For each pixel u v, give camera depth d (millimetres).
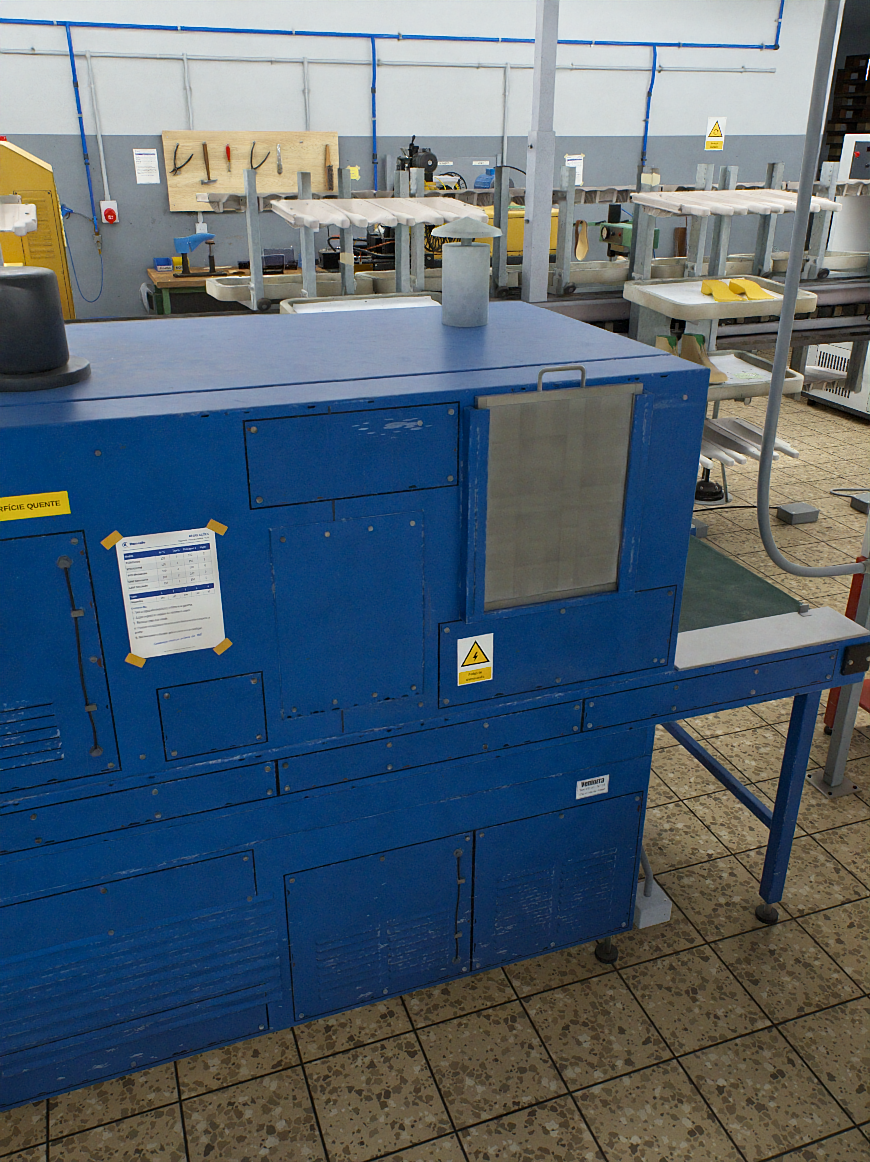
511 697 1866
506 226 3712
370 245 5067
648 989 2248
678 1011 2193
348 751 1786
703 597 2328
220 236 6960
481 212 3001
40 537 1444
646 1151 1896
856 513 5044
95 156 6506
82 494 1440
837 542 4688
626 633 1898
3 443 1375
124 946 1800
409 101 7032
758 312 3430
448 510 1658
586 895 2171
